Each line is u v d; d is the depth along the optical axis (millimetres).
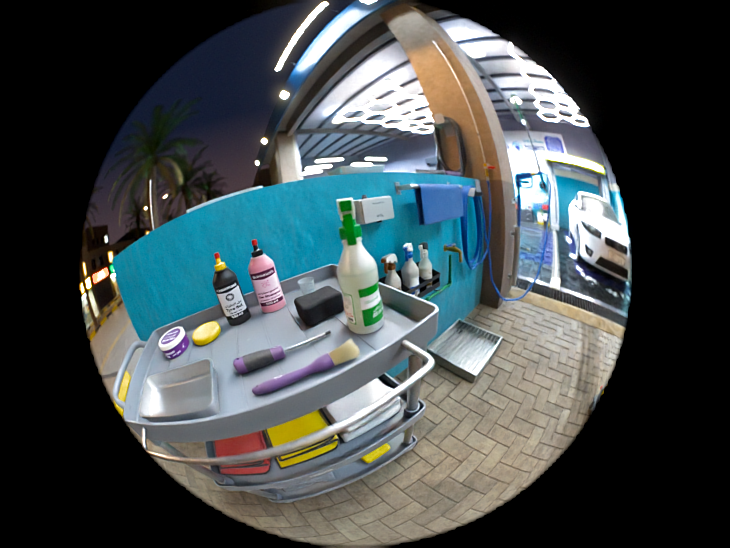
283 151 6039
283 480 225
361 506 323
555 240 2787
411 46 886
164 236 396
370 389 542
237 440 343
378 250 875
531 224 4839
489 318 1464
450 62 774
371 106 5308
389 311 425
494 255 1453
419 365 365
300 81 2773
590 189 1909
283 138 5867
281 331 409
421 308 363
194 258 482
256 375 279
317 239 715
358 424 423
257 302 553
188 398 190
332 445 381
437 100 1219
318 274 647
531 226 4527
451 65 797
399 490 397
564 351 689
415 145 9095
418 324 292
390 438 381
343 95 4258
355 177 739
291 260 679
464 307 1518
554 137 2506
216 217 501
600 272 1023
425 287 950
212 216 492
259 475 241
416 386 390
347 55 1965
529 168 4496
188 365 241
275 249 640
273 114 5033
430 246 1070
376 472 534
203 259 503
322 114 5500
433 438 665
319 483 399
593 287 944
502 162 1149
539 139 3288
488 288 1595
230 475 195
